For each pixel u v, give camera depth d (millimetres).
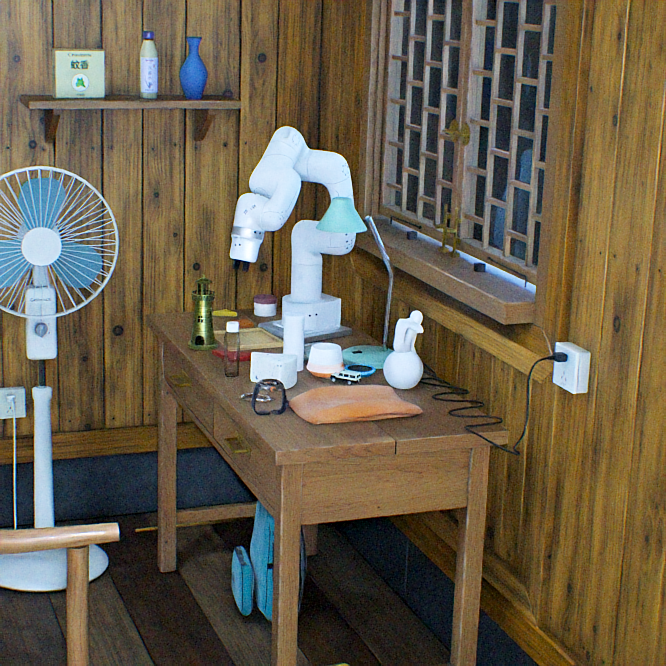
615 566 2768
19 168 3969
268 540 3602
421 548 3627
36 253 3607
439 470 2959
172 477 3879
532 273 3066
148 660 3447
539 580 3033
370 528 4029
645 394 2633
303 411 2982
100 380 4209
